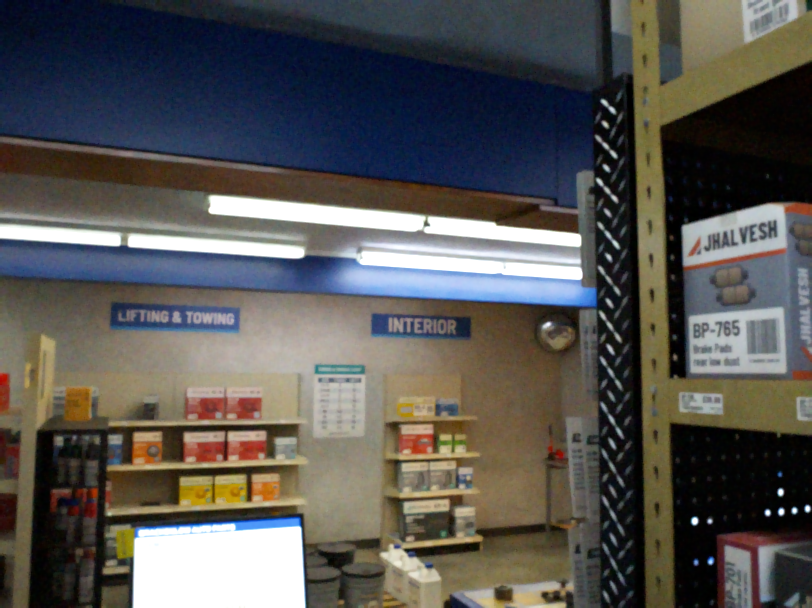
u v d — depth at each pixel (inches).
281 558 84.00
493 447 322.68
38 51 66.91
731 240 27.66
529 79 88.15
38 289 257.20
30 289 256.18
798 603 24.40
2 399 166.65
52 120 66.86
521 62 83.30
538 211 88.37
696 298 29.22
